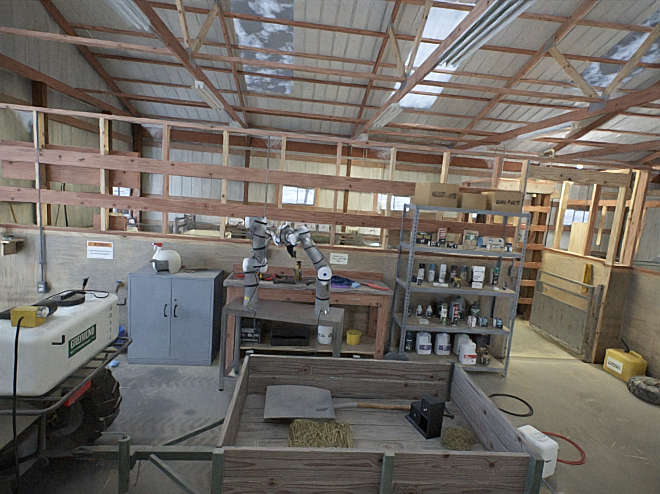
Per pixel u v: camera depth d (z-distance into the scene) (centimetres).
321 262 325.1
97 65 660.0
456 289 386.4
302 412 236.2
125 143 805.1
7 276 387.6
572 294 489.5
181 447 209.7
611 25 529.2
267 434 215.7
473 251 381.0
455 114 775.5
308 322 311.6
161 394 318.9
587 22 525.0
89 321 194.4
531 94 439.1
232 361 374.5
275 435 215.5
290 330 412.8
